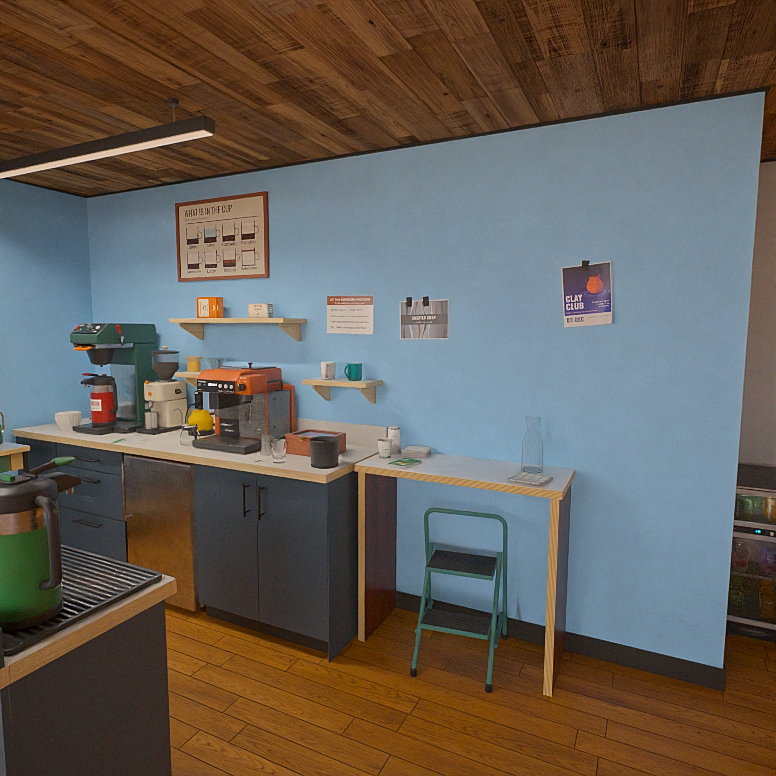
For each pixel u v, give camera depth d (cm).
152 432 336.3
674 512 242.0
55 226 376.4
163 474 296.8
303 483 255.2
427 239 282.0
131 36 178.7
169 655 263.5
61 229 380.3
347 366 291.1
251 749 204.9
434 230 279.9
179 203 352.8
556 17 166.1
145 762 138.1
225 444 290.0
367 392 294.2
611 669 254.1
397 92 220.0
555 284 255.8
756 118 216.0
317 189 308.6
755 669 254.5
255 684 242.3
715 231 225.6
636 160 236.1
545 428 263.9
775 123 251.5
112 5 161.6
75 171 333.3
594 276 247.6
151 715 139.1
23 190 356.4
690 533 239.9
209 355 356.4
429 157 277.5
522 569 275.4
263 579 271.6
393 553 302.2
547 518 267.4
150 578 141.0
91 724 123.8
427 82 211.0
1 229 345.7
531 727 216.8
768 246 307.3
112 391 347.3
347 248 303.5
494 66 197.6
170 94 222.3
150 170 330.3
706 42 180.5
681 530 241.4
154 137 230.1
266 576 270.5
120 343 344.3
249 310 317.3
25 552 115.9
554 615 231.0
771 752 204.5
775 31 173.4
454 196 273.6
